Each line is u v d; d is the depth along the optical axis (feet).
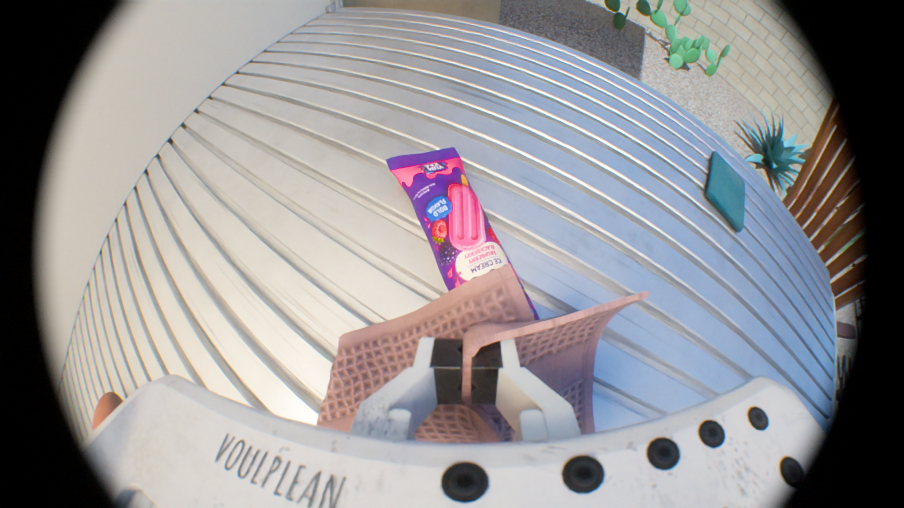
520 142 0.786
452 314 0.510
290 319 0.627
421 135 0.799
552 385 0.448
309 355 0.557
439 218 0.565
